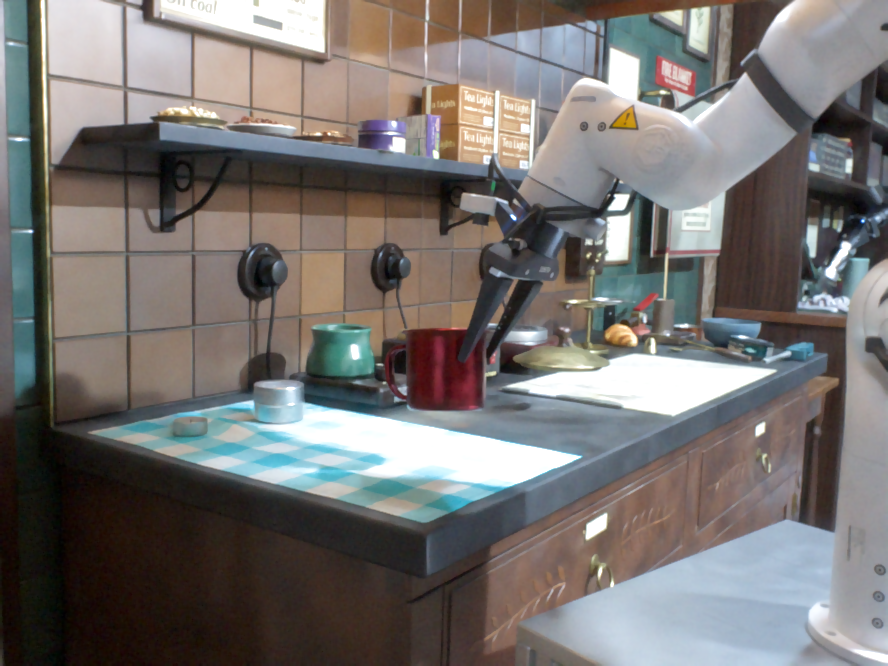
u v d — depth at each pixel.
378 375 1.195
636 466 1.064
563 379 1.448
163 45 1.111
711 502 1.406
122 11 1.065
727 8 2.843
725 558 0.886
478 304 0.816
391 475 0.874
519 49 1.799
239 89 1.218
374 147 1.324
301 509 0.795
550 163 0.803
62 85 1.006
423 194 1.586
